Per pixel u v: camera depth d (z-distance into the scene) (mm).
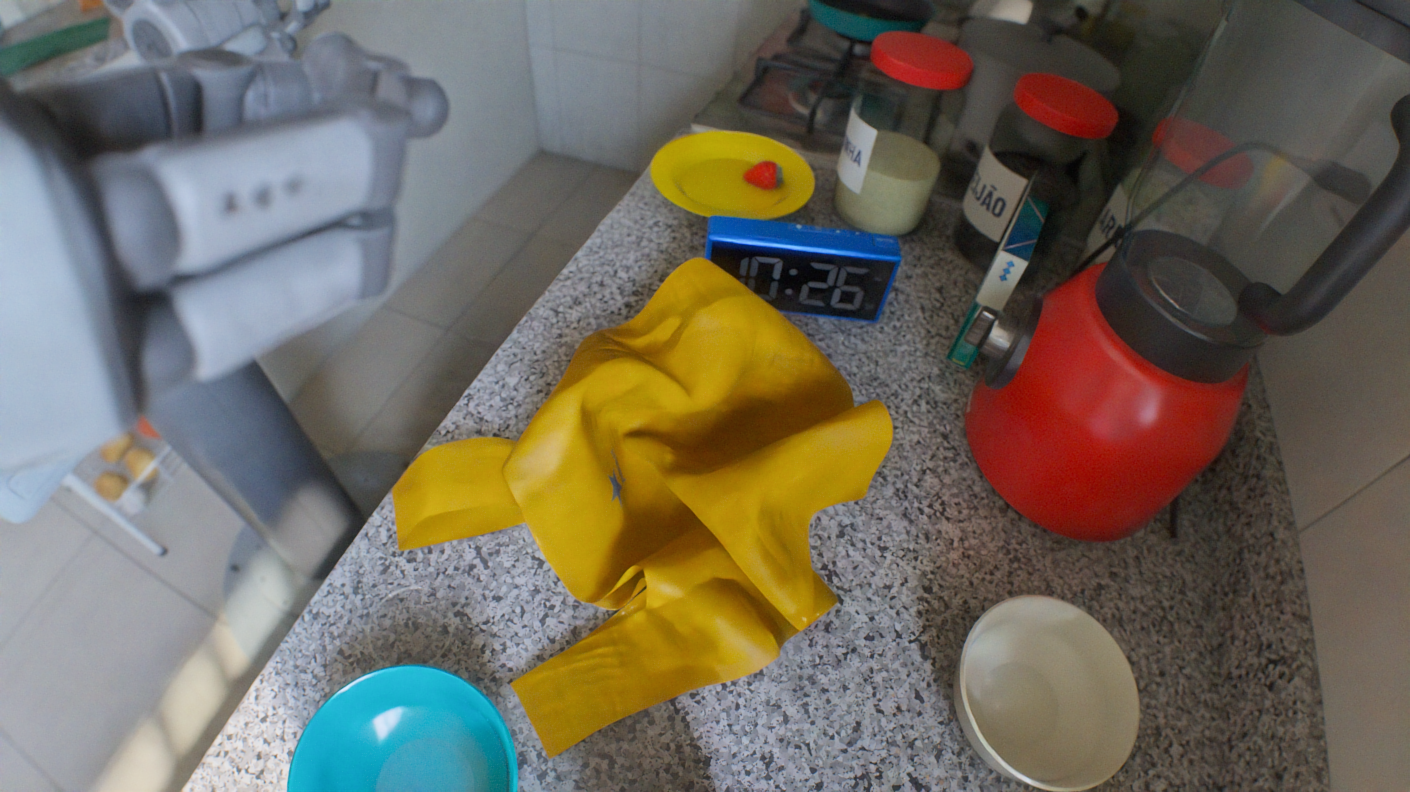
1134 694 320
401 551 402
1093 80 653
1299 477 375
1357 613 289
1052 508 408
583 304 548
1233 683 350
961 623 392
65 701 1044
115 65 855
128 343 79
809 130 800
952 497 449
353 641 364
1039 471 401
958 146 819
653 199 646
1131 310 333
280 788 308
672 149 673
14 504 457
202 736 1048
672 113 1982
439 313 1751
